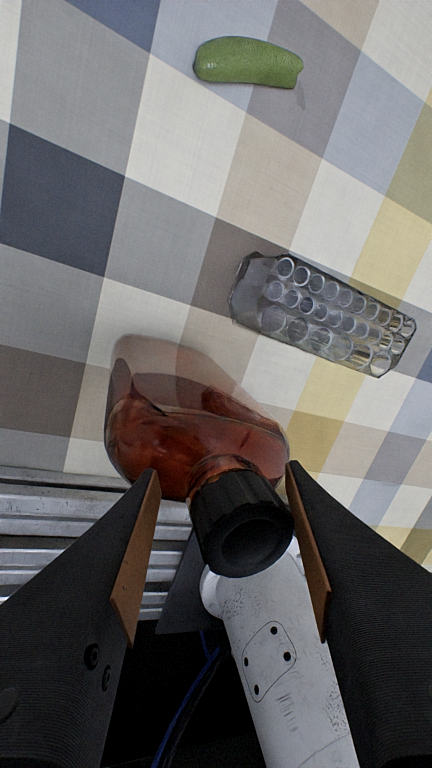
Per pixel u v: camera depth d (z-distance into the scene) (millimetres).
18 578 281
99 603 73
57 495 268
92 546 87
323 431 373
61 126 212
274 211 268
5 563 272
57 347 259
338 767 190
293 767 200
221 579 326
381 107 263
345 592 70
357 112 259
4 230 223
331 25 234
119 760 2113
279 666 240
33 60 198
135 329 271
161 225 249
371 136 269
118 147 224
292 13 225
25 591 76
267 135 247
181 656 1909
